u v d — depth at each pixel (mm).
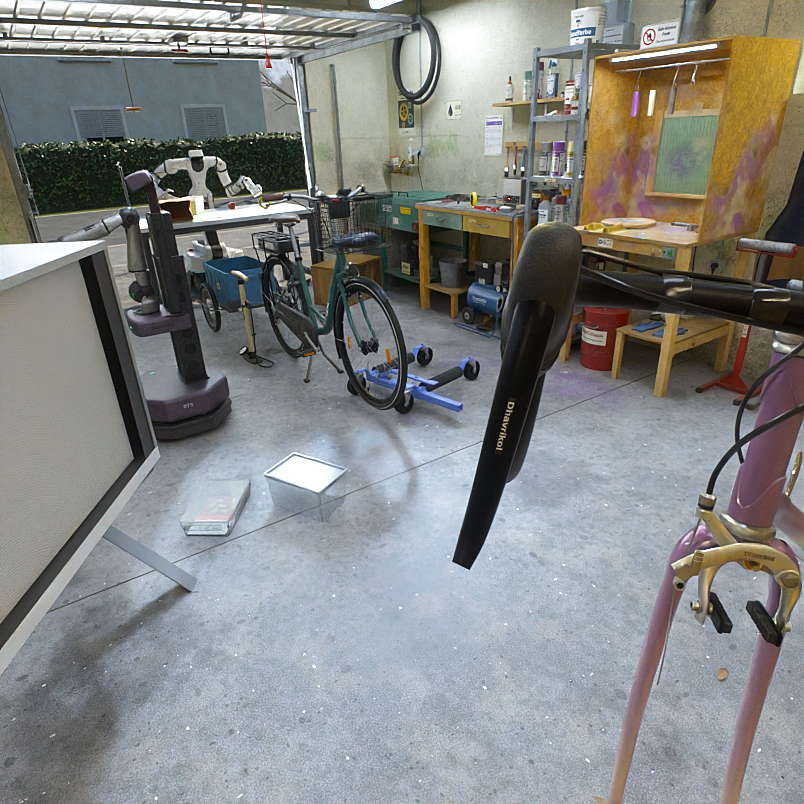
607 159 3378
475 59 4557
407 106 5421
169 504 2478
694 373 3493
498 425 256
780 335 460
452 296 4622
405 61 5277
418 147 5454
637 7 3386
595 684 1597
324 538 2224
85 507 1537
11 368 1269
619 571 1992
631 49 3230
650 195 3438
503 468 263
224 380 3105
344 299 3038
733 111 2666
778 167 2999
